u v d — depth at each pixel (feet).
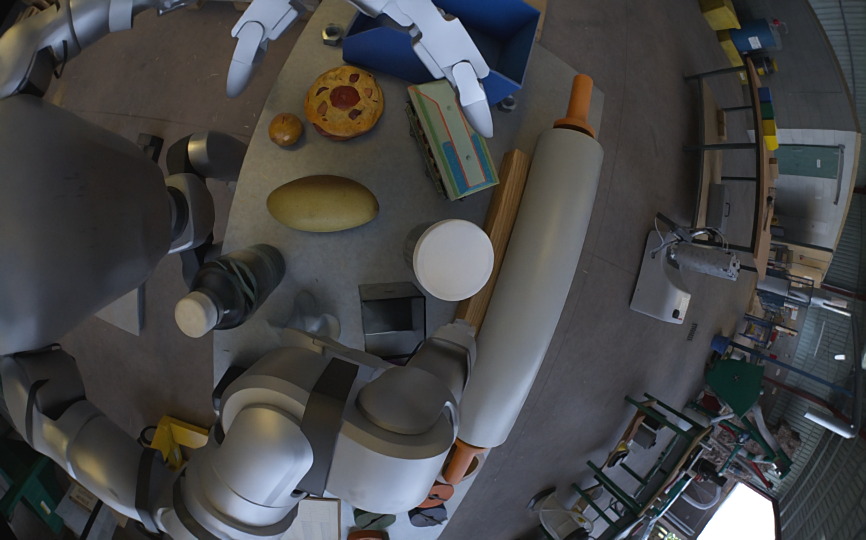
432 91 0.887
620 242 5.586
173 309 3.011
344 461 0.284
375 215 1.080
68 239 0.270
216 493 0.242
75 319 0.302
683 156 6.178
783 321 19.601
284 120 0.889
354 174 1.132
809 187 7.786
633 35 4.820
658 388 8.121
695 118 6.307
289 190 0.914
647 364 7.243
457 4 0.961
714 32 6.960
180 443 3.001
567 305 5.338
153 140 2.255
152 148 2.326
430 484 0.323
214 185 2.979
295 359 0.354
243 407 0.270
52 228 0.210
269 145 0.983
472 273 1.038
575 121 1.108
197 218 1.135
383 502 0.280
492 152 1.313
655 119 5.471
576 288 5.336
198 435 3.130
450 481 1.342
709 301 8.635
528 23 0.956
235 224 0.998
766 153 3.692
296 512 0.355
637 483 11.166
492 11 0.956
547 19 4.008
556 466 6.743
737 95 8.309
